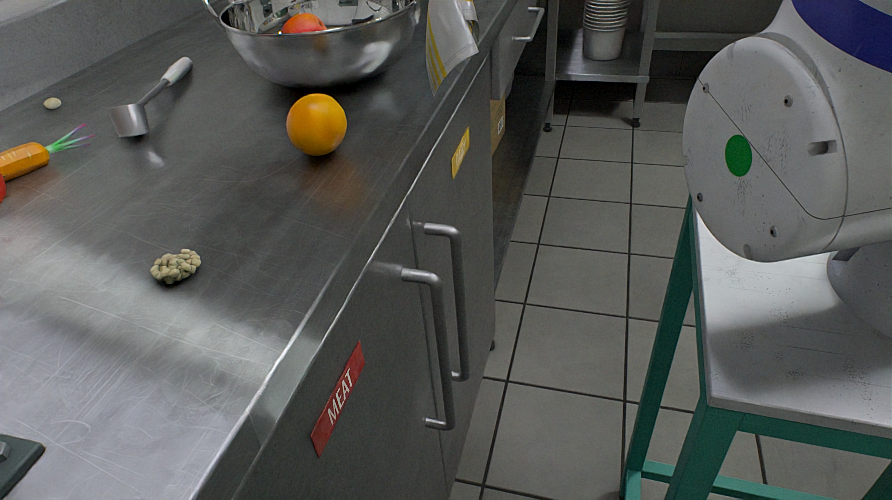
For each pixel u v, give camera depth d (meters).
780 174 0.362
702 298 0.574
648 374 0.963
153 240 0.538
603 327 1.619
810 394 0.475
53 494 0.338
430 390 0.865
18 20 0.829
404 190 0.631
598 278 1.782
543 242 1.942
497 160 1.922
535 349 1.572
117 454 0.357
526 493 1.252
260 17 0.878
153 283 0.488
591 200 2.123
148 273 0.499
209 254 0.515
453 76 0.805
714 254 0.623
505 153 1.956
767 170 0.373
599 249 1.893
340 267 0.491
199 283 0.483
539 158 2.388
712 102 0.419
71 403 0.391
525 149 1.968
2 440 0.361
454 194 0.873
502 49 1.141
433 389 0.891
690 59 2.909
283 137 0.690
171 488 0.336
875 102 0.312
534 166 2.340
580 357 1.539
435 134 0.724
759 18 2.715
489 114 1.067
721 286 0.583
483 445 1.351
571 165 2.326
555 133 2.552
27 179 0.651
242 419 0.373
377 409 0.638
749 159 0.389
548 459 1.311
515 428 1.381
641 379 1.470
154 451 0.357
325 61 0.722
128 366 0.415
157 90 0.779
